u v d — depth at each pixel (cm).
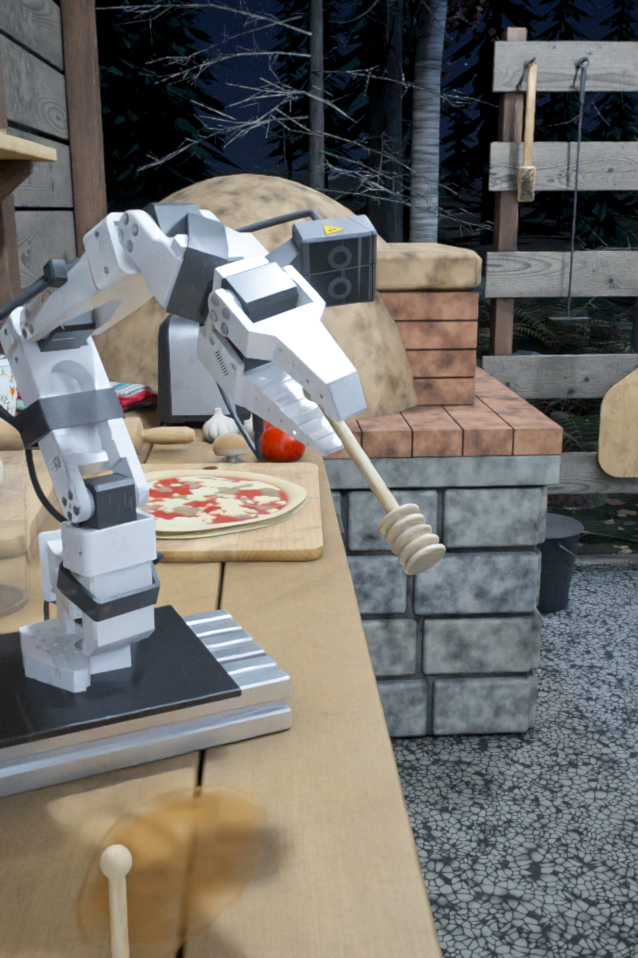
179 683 65.7
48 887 53.0
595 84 292.7
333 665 78.5
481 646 227.9
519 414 228.4
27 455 64.4
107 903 51.6
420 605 223.1
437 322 233.5
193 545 102.5
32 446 63.9
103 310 62.8
